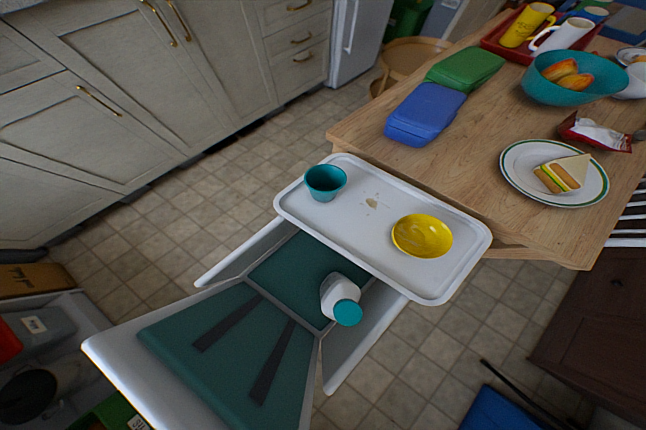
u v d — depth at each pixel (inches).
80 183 34.14
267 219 45.56
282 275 19.82
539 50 22.11
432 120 15.48
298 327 17.00
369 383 34.19
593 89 19.63
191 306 11.95
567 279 41.37
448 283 13.38
